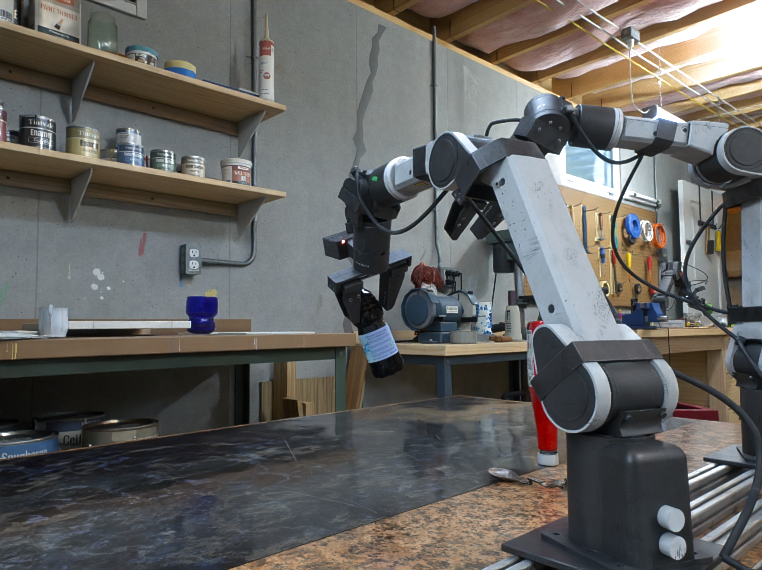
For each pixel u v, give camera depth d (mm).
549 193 570
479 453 956
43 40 1568
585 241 3842
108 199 1870
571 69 3513
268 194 2000
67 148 1674
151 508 684
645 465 440
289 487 763
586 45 3249
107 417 1843
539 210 551
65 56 1657
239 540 577
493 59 3403
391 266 970
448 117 3035
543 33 3060
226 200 2089
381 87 2723
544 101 835
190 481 800
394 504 686
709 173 844
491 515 647
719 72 3672
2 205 1688
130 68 1730
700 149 815
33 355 1183
